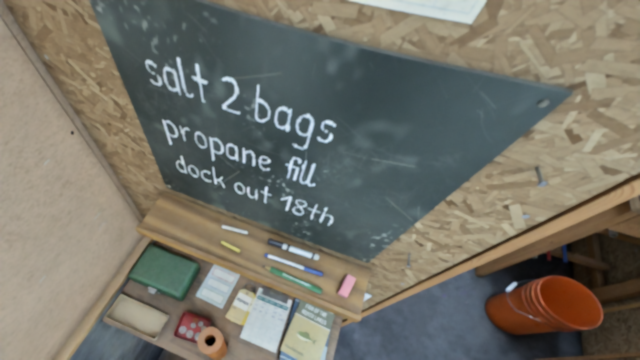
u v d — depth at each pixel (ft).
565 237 5.047
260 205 1.949
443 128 1.066
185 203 2.345
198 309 3.047
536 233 1.319
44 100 1.762
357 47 0.955
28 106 1.693
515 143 1.047
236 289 3.168
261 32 1.030
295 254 2.168
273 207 1.906
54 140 1.902
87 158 2.190
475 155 1.109
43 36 1.509
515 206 1.256
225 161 1.696
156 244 3.389
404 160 1.229
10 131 1.653
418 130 1.103
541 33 0.804
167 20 1.138
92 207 2.416
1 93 1.555
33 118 1.739
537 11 0.775
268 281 2.028
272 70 1.123
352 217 1.672
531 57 0.849
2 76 1.535
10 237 1.873
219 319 3.007
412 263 1.875
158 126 1.681
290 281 2.063
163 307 3.044
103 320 2.965
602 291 5.984
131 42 1.288
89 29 1.353
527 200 1.214
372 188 1.424
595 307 5.290
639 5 0.706
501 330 6.177
